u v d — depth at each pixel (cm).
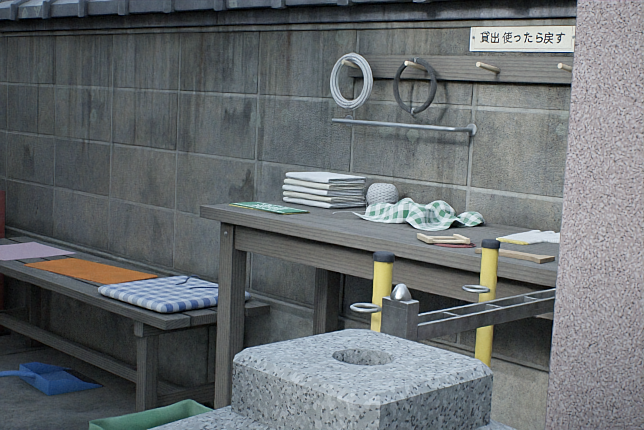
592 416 110.2
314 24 280.7
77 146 377.0
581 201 109.8
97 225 369.5
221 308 248.6
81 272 329.5
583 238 109.9
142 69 343.4
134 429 238.6
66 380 335.6
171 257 336.8
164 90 335.1
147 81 341.6
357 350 51.4
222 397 250.2
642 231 104.7
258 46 299.2
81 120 373.9
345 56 263.4
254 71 301.1
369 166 269.1
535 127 230.9
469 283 193.7
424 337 120.1
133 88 348.3
